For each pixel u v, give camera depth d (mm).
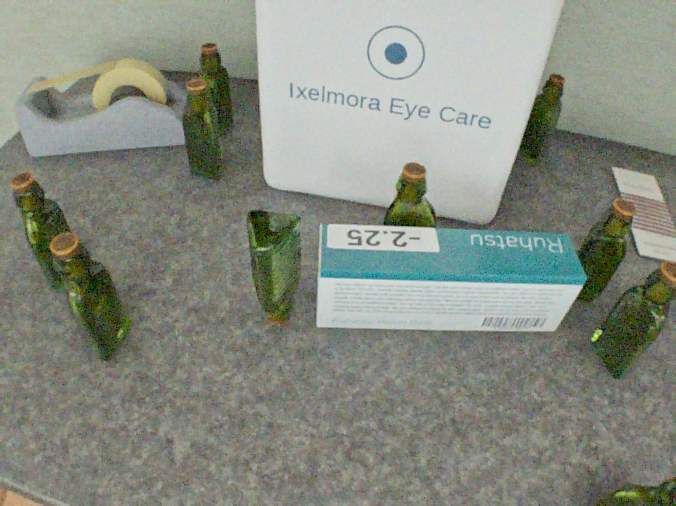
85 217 371
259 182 409
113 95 402
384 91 320
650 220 399
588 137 492
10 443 243
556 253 291
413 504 238
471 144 335
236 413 268
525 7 262
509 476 249
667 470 249
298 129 357
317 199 397
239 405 272
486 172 347
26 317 302
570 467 252
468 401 280
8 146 435
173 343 297
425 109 323
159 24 511
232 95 509
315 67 319
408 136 341
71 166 415
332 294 288
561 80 397
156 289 326
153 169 416
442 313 301
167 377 281
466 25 278
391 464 252
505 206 404
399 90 318
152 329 303
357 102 331
